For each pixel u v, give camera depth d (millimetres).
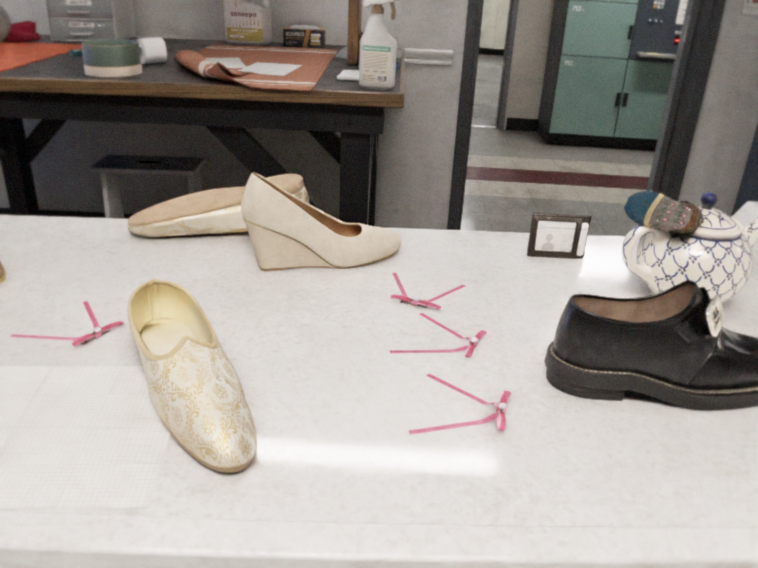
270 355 751
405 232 1103
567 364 695
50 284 881
